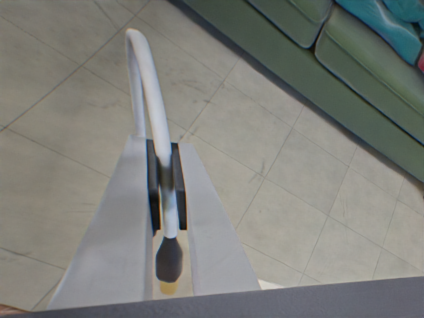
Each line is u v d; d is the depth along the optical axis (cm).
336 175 162.6
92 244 6.9
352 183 166.0
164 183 11.6
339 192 160.6
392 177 180.4
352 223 159.1
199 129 136.5
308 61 137.3
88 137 118.4
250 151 144.2
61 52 122.9
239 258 7.6
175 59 140.5
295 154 154.6
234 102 147.3
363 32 130.7
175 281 15.0
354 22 129.6
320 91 146.5
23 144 110.7
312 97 150.2
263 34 134.6
